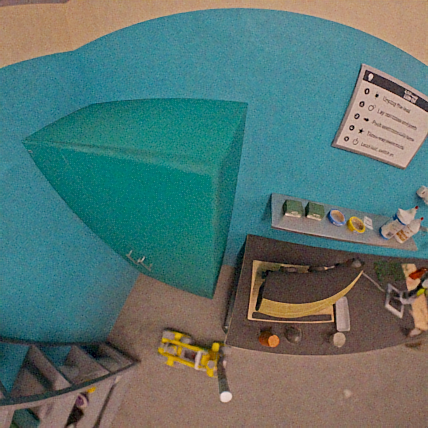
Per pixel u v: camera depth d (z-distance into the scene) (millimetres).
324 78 386
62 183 465
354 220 631
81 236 831
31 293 445
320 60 353
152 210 342
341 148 511
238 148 467
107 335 1033
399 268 741
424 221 534
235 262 1627
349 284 503
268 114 538
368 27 218
